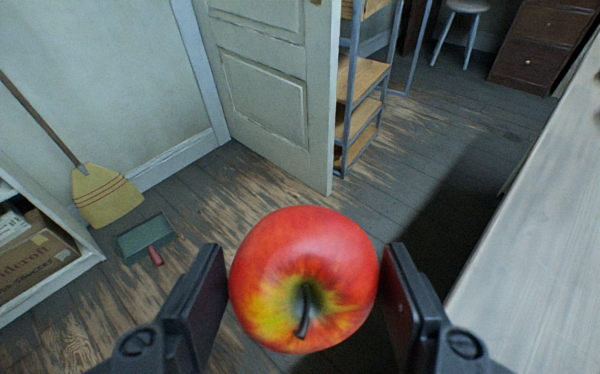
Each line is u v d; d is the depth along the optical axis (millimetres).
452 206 1429
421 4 2353
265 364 992
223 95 1614
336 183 1564
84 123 1216
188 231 1384
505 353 302
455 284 359
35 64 1015
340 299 106
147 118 1407
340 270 106
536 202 435
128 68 1240
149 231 1389
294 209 124
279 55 1107
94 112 1224
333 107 1109
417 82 2282
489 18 2471
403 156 1693
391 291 108
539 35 1883
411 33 2474
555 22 1797
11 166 996
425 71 2402
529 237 395
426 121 1922
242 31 1176
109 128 1300
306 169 1463
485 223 1353
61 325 1106
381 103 1634
